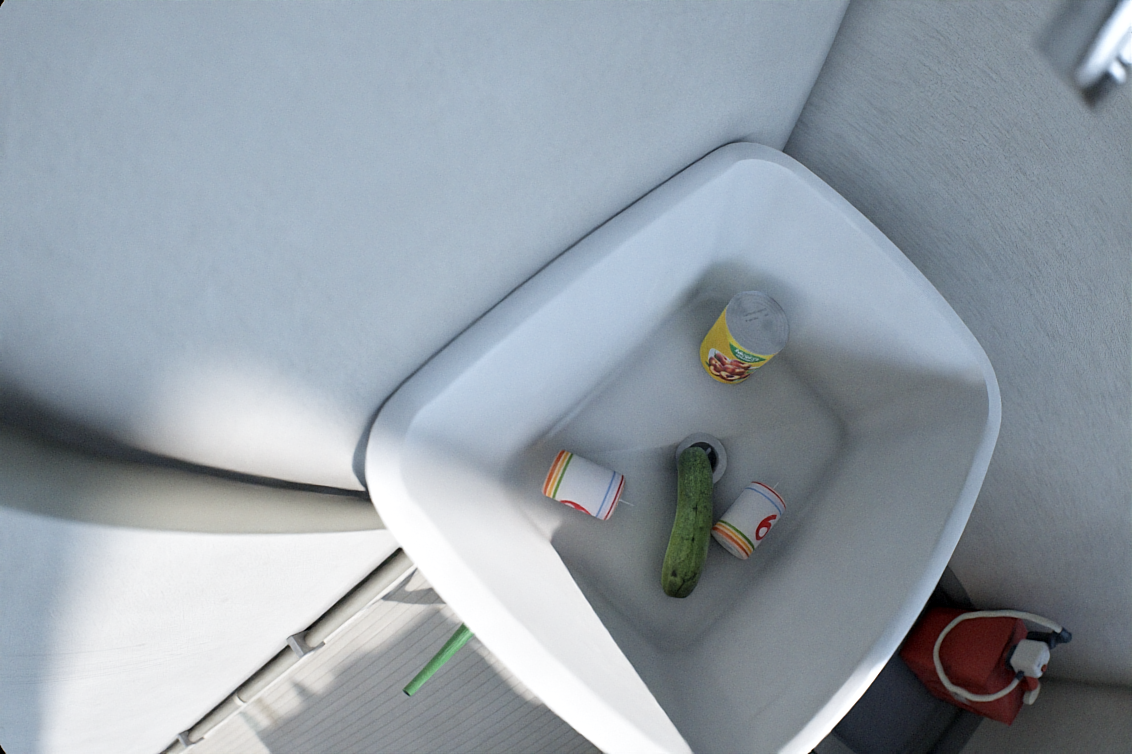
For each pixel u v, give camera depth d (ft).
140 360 0.286
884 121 1.047
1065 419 0.882
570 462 1.295
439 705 2.346
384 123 0.370
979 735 1.365
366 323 0.611
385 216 0.483
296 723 2.137
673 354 1.583
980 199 0.889
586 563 1.331
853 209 0.998
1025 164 0.625
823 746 2.065
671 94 0.704
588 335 1.141
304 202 0.368
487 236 0.686
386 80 0.326
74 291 0.166
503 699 2.388
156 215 0.219
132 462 0.297
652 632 1.241
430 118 0.411
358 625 2.548
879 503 1.009
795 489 1.397
